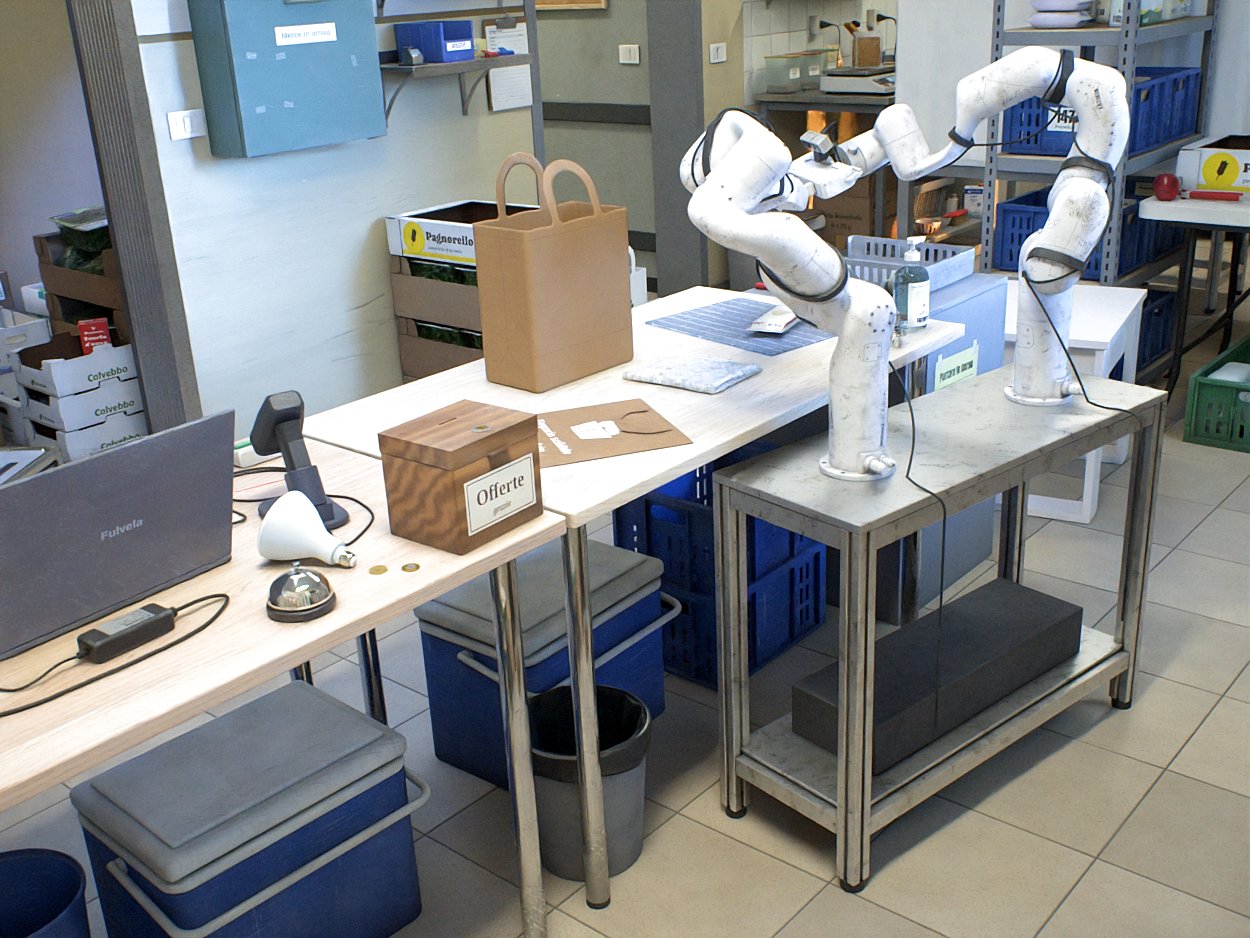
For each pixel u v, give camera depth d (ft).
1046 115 13.412
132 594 5.420
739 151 6.325
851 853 7.168
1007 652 8.067
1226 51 14.427
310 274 14.388
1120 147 7.464
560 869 7.491
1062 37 12.860
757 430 7.172
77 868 6.457
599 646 8.369
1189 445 13.426
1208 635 9.772
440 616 8.193
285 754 6.715
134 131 12.510
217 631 5.181
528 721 6.442
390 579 5.551
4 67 18.115
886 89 18.551
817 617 10.110
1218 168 13.170
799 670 9.579
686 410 7.449
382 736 6.878
